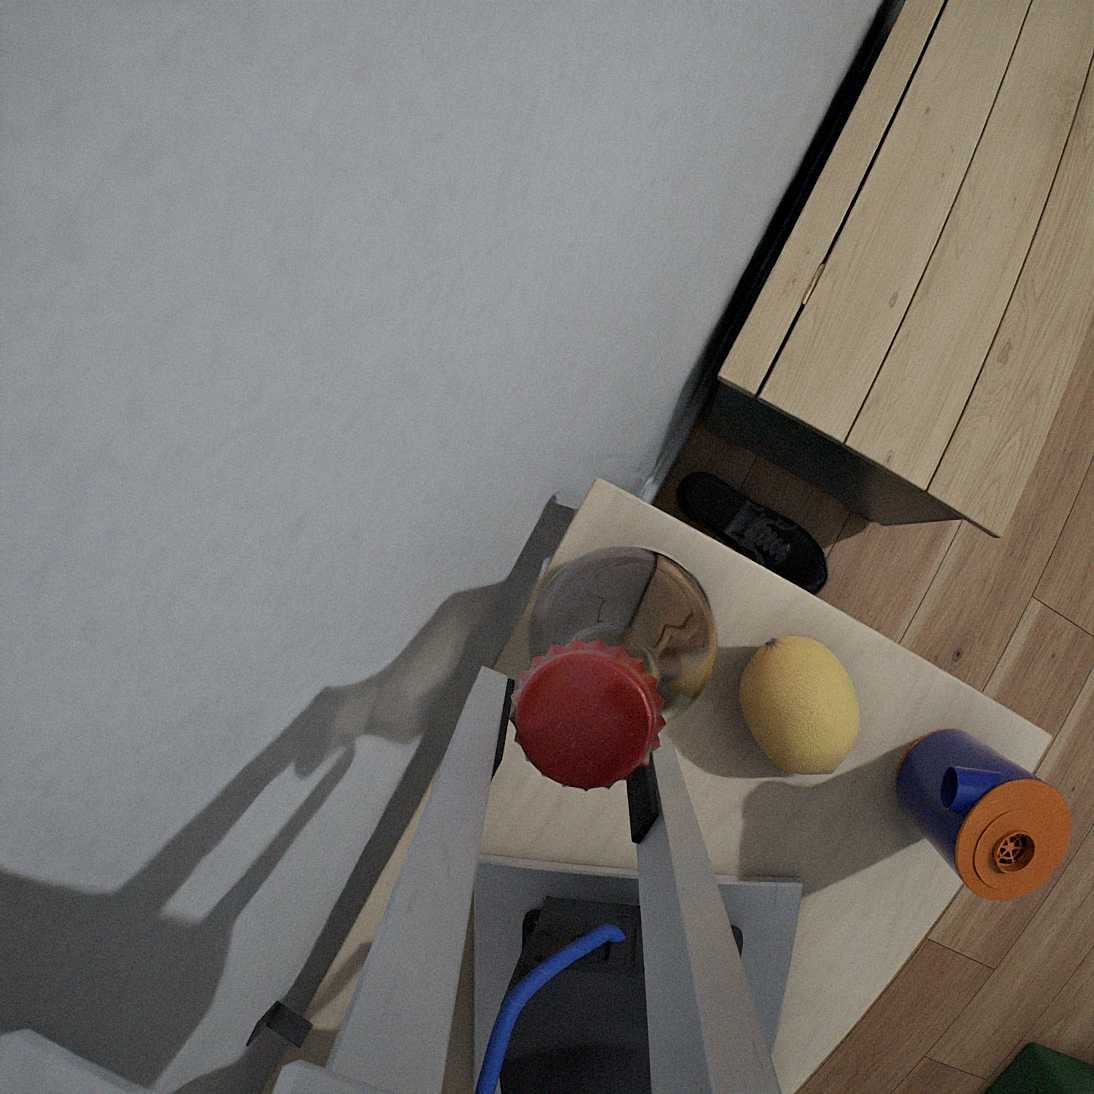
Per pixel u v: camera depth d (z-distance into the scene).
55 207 0.062
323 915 0.434
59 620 0.095
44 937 0.123
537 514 0.416
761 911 0.365
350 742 0.289
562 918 0.360
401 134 0.113
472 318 0.186
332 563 0.185
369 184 0.113
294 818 0.265
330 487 0.162
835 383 0.768
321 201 0.105
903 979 1.170
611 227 0.255
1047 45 0.701
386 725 0.334
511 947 0.390
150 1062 0.229
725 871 0.379
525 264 0.199
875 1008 1.178
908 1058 1.162
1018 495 0.730
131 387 0.088
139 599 0.113
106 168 0.065
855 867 0.366
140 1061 0.216
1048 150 0.710
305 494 0.153
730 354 0.789
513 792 0.400
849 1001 0.365
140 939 0.173
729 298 0.845
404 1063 0.066
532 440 0.316
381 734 0.333
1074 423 1.115
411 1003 0.074
